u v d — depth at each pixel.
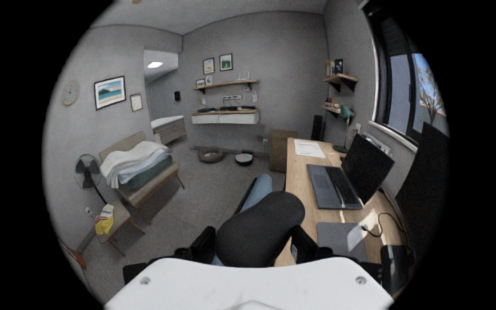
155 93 4.710
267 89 1.747
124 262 0.508
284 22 1.068
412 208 0.108
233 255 0.078
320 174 0.554
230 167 2.071
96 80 0.489
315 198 0.442
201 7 0.778
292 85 1.597
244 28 1.285
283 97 1.734
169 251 0.795
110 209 0.642
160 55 2.090
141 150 1.127
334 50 0.926
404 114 0.870
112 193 1.009
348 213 0.343
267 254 0.080
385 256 0.124
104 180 0.894
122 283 0.292
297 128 1.897
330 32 0.820
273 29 1.192
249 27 1.258
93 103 0.578
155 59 2.208
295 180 0.554
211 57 1.690
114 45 0.453
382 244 0.174
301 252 0.072
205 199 1.431
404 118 0.901
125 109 1.100
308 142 0.978
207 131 2.471
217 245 0.087
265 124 2.041
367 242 0.214
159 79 4.260
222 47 1.553
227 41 1.475
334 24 0.619
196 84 1.901
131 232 0.850
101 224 0.446
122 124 1.111
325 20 0.772
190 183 1.704
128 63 0.851
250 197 0.312
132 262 0.555
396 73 0.619
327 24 0.783
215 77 1.871
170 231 0.991
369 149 0.369
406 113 0.827
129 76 0.971
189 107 2.321
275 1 0.715
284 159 1.757
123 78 0.878
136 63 0.978
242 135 2.275
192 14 0.902
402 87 0.664
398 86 0.723
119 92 0.913
